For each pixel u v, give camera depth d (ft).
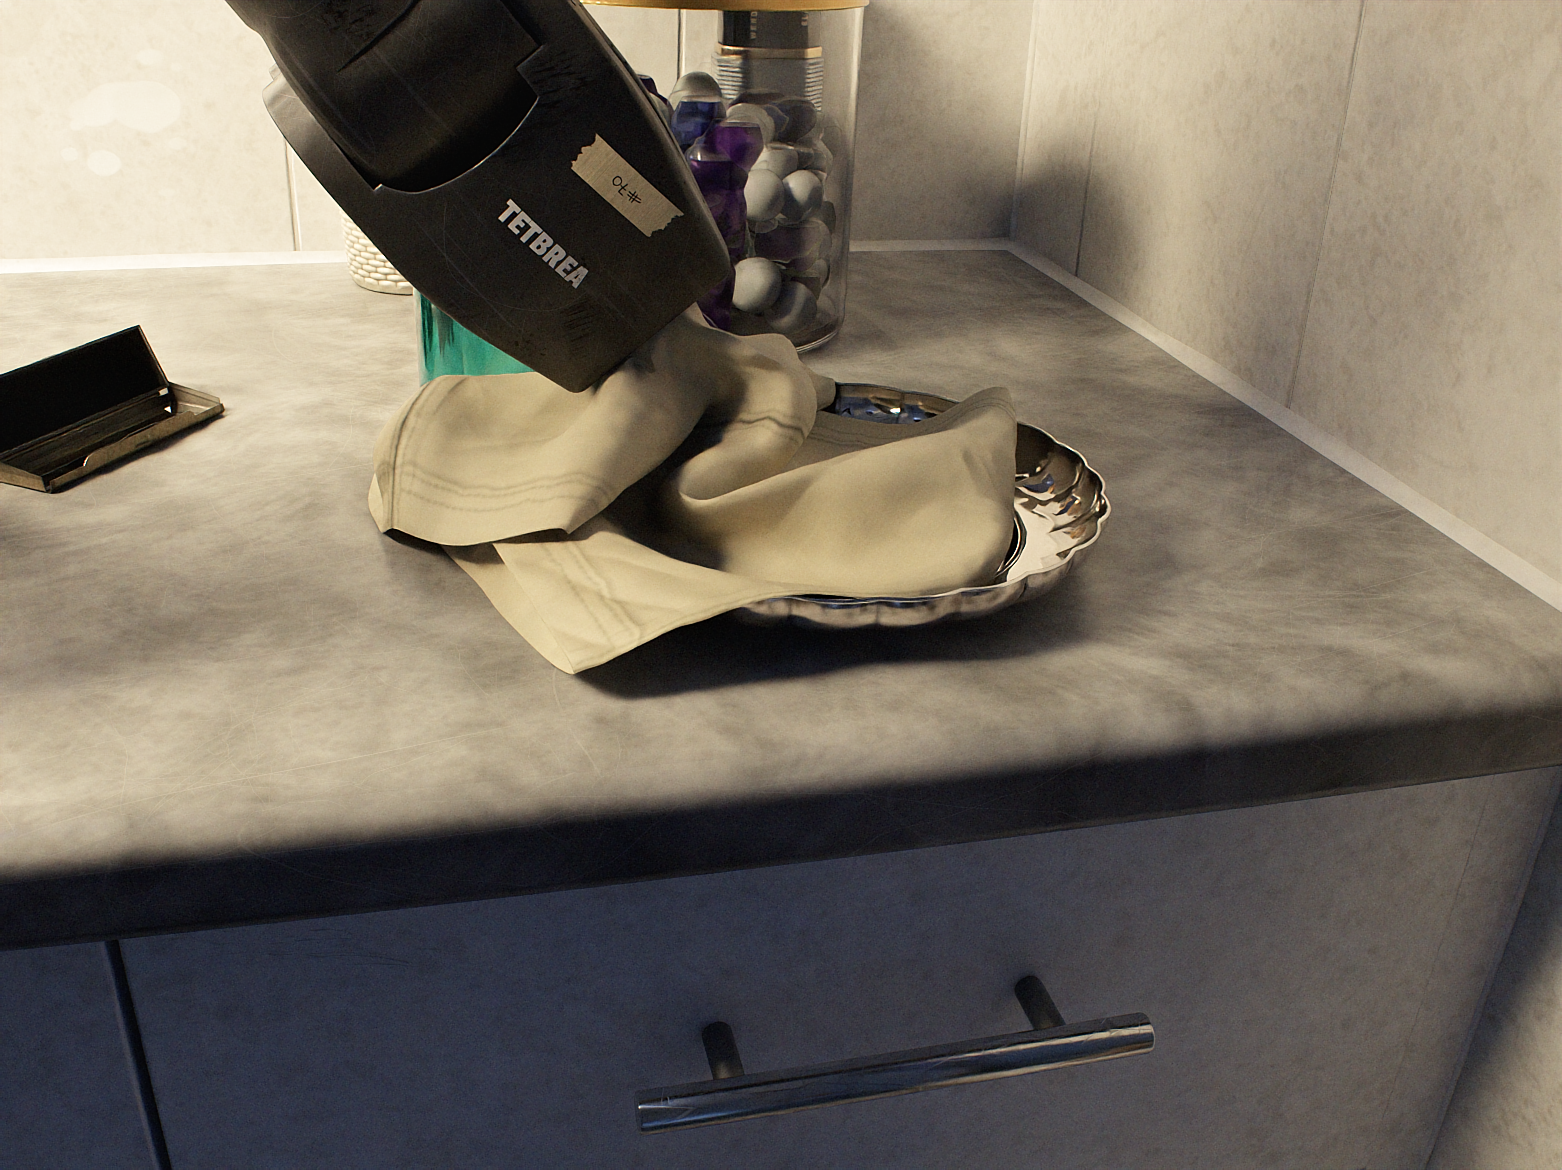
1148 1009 1.484
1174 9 2.103
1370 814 1.437
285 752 1.107
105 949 1.151
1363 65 1.691
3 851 1.007
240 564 1.394
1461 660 1.326
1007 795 1.199
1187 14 2.069
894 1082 1.290
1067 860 1.361
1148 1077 1.533
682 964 1.301
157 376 1.772
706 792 1.128
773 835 1.158
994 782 1.190
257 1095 1.251
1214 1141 1.613
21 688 1.171
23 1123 1.204
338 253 2.451
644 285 1.335
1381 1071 1.634
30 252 2.327
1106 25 2.318
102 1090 1.208
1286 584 1.457
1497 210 1.495
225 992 1.194
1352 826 1.438
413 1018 1.254
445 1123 1.318
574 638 1.201
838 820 1.167
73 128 2.260
